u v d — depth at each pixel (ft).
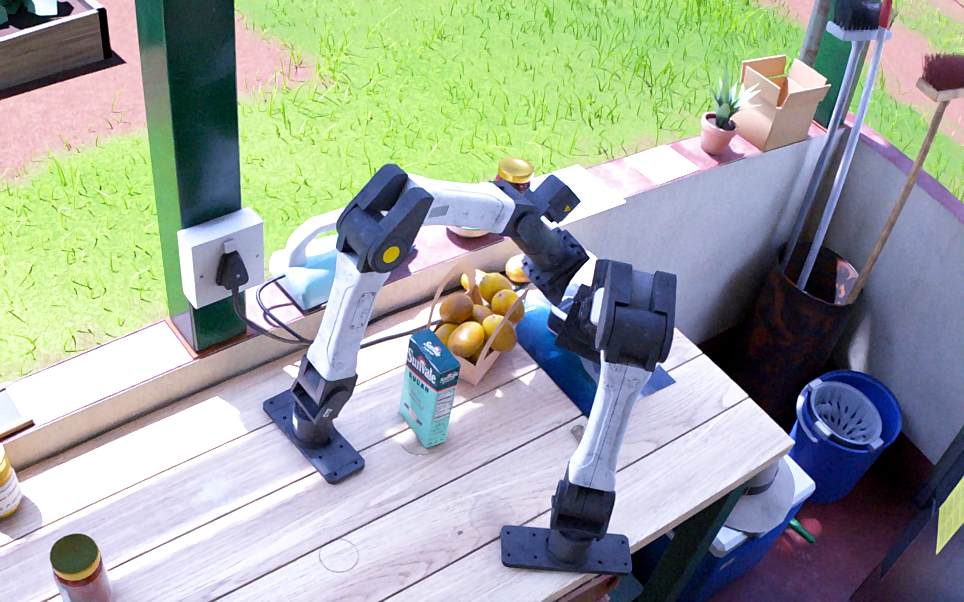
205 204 4.269
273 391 5.172
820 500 7.972
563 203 4.482
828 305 7.200
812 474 7.736
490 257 5.724
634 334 3.696
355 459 4.862
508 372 5.297
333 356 4.452
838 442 7.347
